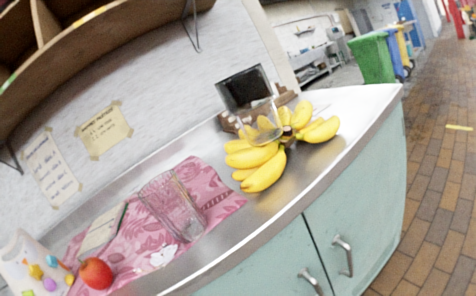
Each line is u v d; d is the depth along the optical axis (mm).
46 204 512
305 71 5260
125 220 428
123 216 454
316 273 328
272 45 896
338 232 333
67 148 556
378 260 521
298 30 4774
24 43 335
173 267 222
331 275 363
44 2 269
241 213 276
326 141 343
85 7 479
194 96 771
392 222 506
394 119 392
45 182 509
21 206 435
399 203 507
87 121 587
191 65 745
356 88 517
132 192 581
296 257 287
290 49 4945
